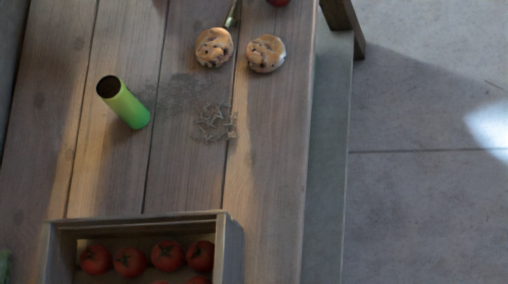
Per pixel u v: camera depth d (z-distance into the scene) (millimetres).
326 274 2511
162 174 1996
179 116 2035
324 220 2558
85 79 2093
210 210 1819
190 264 1871
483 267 2670
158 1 2132
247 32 2081
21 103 2088
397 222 2737
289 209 1940
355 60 2911
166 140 2020
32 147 2050
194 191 1976
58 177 2020
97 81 2083
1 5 2069
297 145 1983
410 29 2929
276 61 2023
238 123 2014
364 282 2692
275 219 1937
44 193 2012
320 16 2757
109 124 2046
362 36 2875
